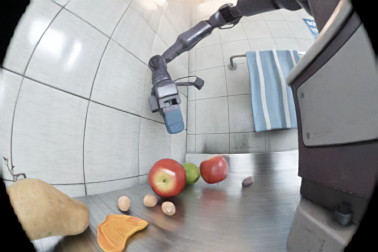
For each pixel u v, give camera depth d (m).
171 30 0.467
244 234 0.091
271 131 0.396
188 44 0.302
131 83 0.278
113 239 0.067
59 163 0.105
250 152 0.420
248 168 0.398
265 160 0.375
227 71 0.514
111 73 0.219
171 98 0.274
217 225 0.119
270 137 0.394
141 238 0.085
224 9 0.266
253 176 0.338
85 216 0.065
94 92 0.183
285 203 0.130
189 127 0.548
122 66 0.247
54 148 0.100
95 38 0.165
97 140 0.187
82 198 0.118
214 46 0.566
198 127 0.530
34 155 0.061
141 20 0.289
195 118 0.543
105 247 0.051
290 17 0.380
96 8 0.140
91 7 0.127
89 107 0.173
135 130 0.288
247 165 0.402
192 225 0.122
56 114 0.108
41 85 0.076
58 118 0.112
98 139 0.190
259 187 0.234
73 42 0.119
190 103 0.567
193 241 0.090
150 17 0.328
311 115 0.065
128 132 0.266
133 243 0.073
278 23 0.418
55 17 0.061
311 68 0.059
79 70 0.146
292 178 0.233
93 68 0.175
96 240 0.056
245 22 0.508
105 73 0.204
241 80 0.480
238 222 0.118
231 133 0.465
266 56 0.363
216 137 0.489
